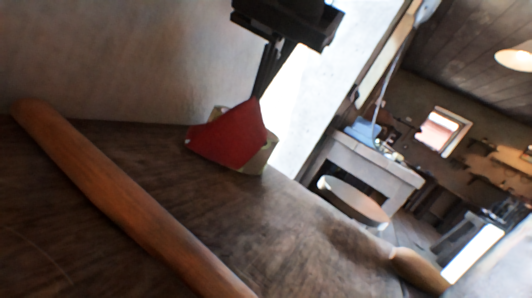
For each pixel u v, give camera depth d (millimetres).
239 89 434
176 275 120
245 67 410
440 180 4822
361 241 300
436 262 2963
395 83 5004
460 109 4611
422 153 4909
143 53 246
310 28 211
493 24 2359
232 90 417
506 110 4140
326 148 1531
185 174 232
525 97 3373
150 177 199
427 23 2943
